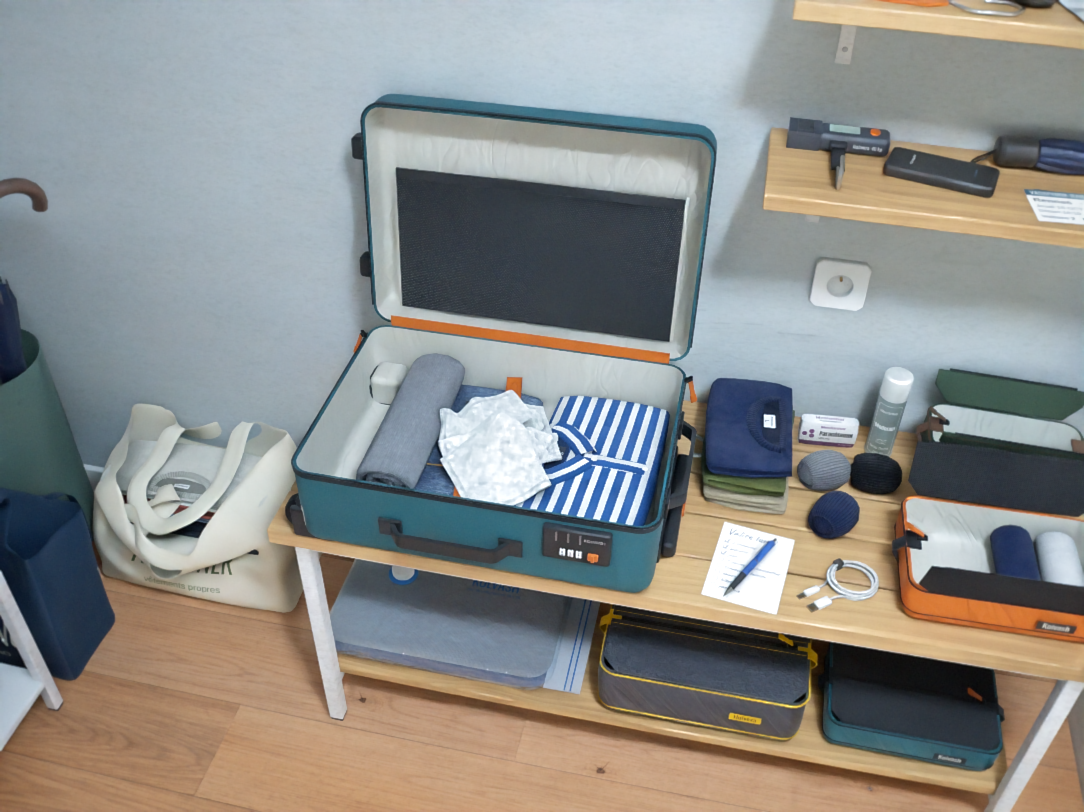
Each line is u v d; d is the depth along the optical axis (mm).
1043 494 1449
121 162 1723
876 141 1358
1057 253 1471
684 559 1483
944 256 1513
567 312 1641
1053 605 1311
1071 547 1432
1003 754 1655
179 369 1999
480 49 1468
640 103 1468
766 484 1529
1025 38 1107
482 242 1601
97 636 1941
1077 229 1234
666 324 1612
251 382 1979
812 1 1136
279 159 1654
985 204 1279
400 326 1670
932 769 1634
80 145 1719
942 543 1506
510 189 1542
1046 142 1327
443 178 1555
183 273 1845
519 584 1471
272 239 1756
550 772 1768
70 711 1843
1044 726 1450
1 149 1759
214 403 2037
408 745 1804
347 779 1751
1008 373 1612
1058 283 1499
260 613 2026
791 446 1558
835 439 1666
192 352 1963
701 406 1752
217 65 1572
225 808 1705
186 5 1520
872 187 1308
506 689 1745
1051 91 1334
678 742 1816
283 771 1761
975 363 1613
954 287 1540
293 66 1546
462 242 1609
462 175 1546
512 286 1633
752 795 1738
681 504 1434
